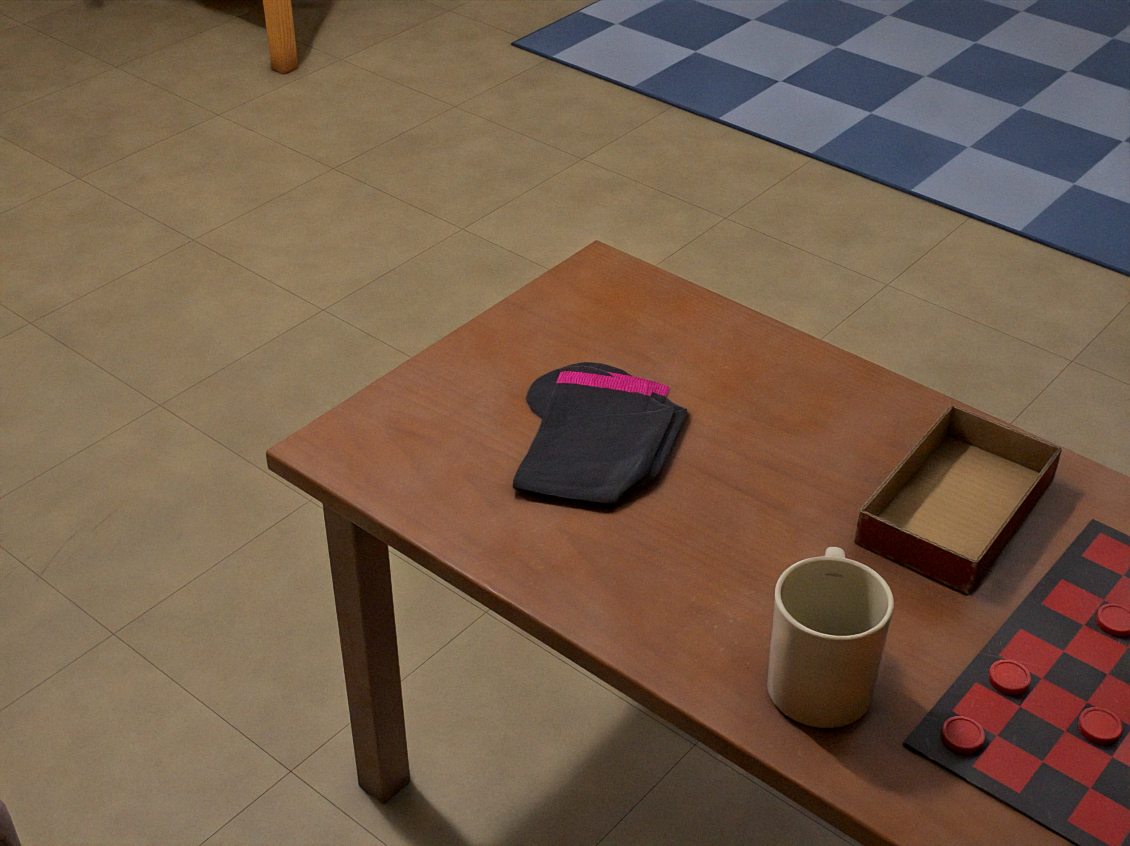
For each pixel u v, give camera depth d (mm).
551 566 1182
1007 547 1201
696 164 2620
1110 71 2898
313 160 2626
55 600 1791
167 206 2503
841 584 1064
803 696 1037
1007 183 2561
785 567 1182
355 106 2786
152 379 2132
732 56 2943
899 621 1137
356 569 1352
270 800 1567
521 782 1586
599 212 2493
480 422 1323
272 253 2391
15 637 1745
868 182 2573
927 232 2448
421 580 1820
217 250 2397
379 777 1535
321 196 2530
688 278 2339
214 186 2555
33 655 1723
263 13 3108
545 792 1576
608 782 1586
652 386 1355
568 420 1311
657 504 1240
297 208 2499
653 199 2526
